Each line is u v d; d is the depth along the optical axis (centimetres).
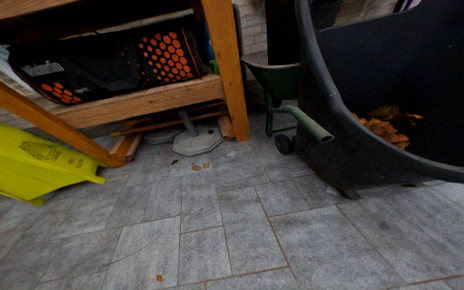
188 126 102.8
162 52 64.2
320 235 55.1
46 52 59.5
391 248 48.8
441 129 53.3
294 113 41.6
